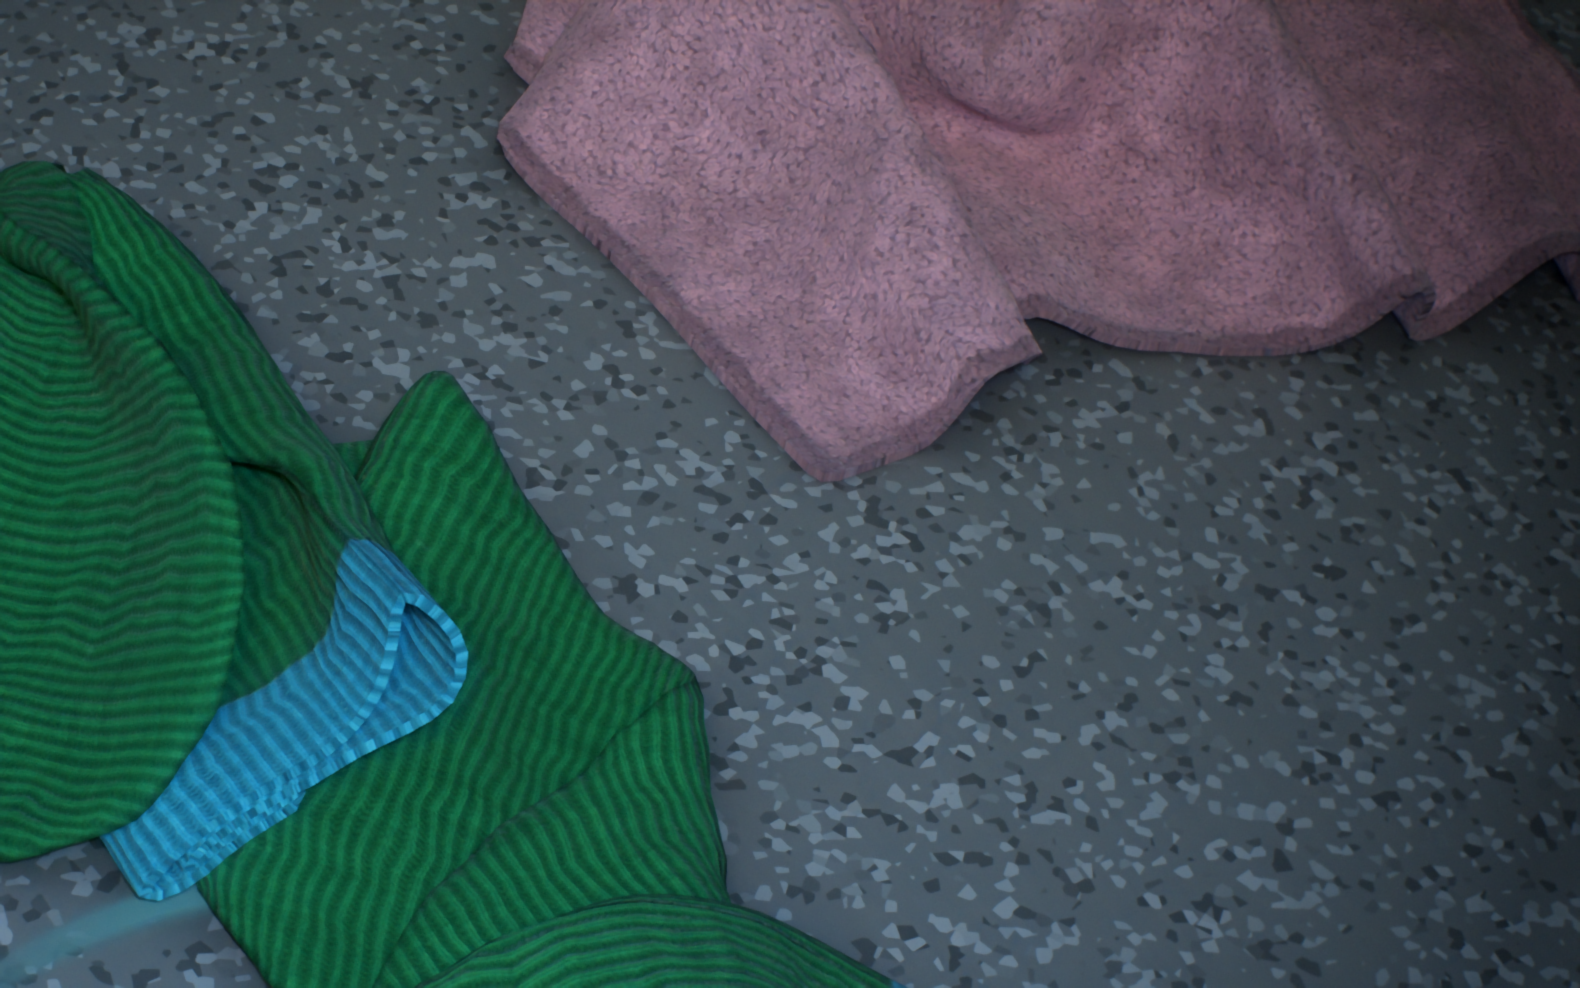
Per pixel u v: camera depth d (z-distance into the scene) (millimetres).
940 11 563
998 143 582
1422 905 466
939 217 530
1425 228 572
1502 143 578
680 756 451
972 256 528
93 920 434
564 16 585
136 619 451
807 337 536
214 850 434
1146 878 463
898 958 447
